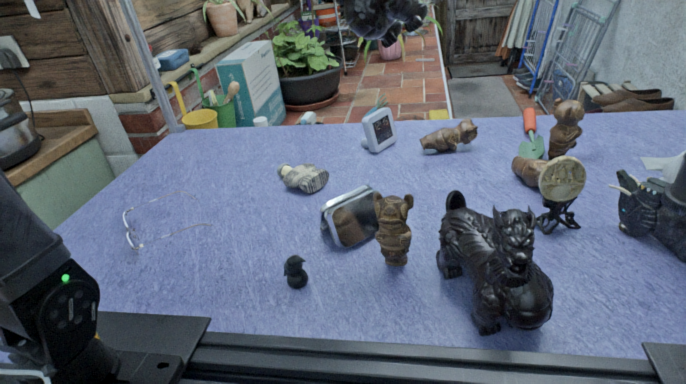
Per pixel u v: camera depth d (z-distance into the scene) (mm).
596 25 2586
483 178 740
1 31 1100
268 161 894
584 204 644
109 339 461
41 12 1069
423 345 416
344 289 548
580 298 493
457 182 739
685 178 463
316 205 727
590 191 671
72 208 1158
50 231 332
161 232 709
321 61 1752
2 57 1102
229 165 898
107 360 401
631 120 867
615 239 571
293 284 552
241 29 1827
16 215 306
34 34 1091
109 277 623
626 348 432
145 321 478
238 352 434
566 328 460
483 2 3865
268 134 1020
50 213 1089
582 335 450
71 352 354
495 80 3669
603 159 750
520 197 679
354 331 488
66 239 724
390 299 524
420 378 387
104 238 713
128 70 1114
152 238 697
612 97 1901
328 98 1883
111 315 492
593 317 468
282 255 621
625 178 560
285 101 1861
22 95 1210
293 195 764
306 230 668
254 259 621
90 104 1192
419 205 692
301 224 683
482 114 3073
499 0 3836
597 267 531
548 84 3277
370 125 836
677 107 1779
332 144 930
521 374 379
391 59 2415
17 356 493
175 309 551
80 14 1040
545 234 595
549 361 387
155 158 973
